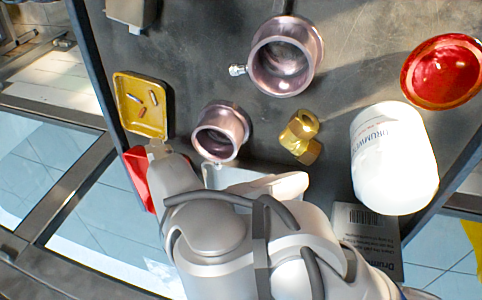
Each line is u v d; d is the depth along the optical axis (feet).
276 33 0.730
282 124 1.099
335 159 1.143
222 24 0.896
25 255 1.759
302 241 0.466
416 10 0.706
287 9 0.809
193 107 1.173
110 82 1.212
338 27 0.801
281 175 0.816
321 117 1.027
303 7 0.792
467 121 0.864
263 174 1.308
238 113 1.071
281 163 1.248
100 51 1.110
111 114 1.293
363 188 0.770
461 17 0.677
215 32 0.921
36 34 4.756
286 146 1.052
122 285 1.675
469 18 0.671
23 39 4.492
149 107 1.224
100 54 1.121
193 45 0.977
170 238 0.593
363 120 0.901
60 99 3.230
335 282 0.470
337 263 0.477
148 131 1.297
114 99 1.278
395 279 0.987
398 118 0.820
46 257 1.767
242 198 0.619
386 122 0.820
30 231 1.905
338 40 0.827
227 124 1.025
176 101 1.177
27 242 1.826
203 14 0.891
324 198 1.324
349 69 0.876
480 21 0.665
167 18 0.934
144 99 1.200
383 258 1.060
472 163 0.896
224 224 0.527
